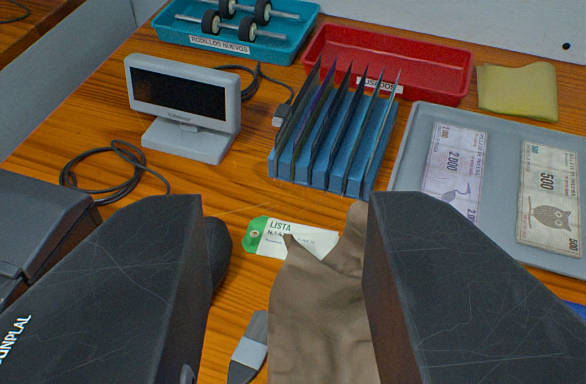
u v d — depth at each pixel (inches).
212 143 22.65
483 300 2.95
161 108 21.90
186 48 28.34
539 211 20.40
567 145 23.47
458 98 24.35
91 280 3.07
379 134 21.11
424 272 3.15
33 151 22.85
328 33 28.42
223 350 16.85
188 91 20.84
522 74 26.28
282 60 26.89
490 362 2.57
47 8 29.22
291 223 20.26
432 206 3.79
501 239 19.90
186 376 3.06
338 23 30.29
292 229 20.06
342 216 20.65
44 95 30.10
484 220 20.51
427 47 27.11
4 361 2.55
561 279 18.82
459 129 23.63
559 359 2.59
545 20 26.79
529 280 3.11
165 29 27.65
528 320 2.82
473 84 26.57
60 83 31.14
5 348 2.62
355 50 28.30
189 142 22.68
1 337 2.68
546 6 26.24
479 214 20.72
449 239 3.45
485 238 3.47
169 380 2.76
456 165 22.12
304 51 28.29
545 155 22.56
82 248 3.33
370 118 22.85
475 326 2.77
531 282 3.09
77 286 3.02
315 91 24.06
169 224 3.56
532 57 28.34
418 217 3.66
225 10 29.12
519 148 23.32
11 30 27.66
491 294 2.99
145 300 2.92
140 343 2.65
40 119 30.29
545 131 23.50
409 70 27.15
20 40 27.30
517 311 2.88
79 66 32.40
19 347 2.62
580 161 22.83
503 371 2.52
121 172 22.07
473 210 20.46
